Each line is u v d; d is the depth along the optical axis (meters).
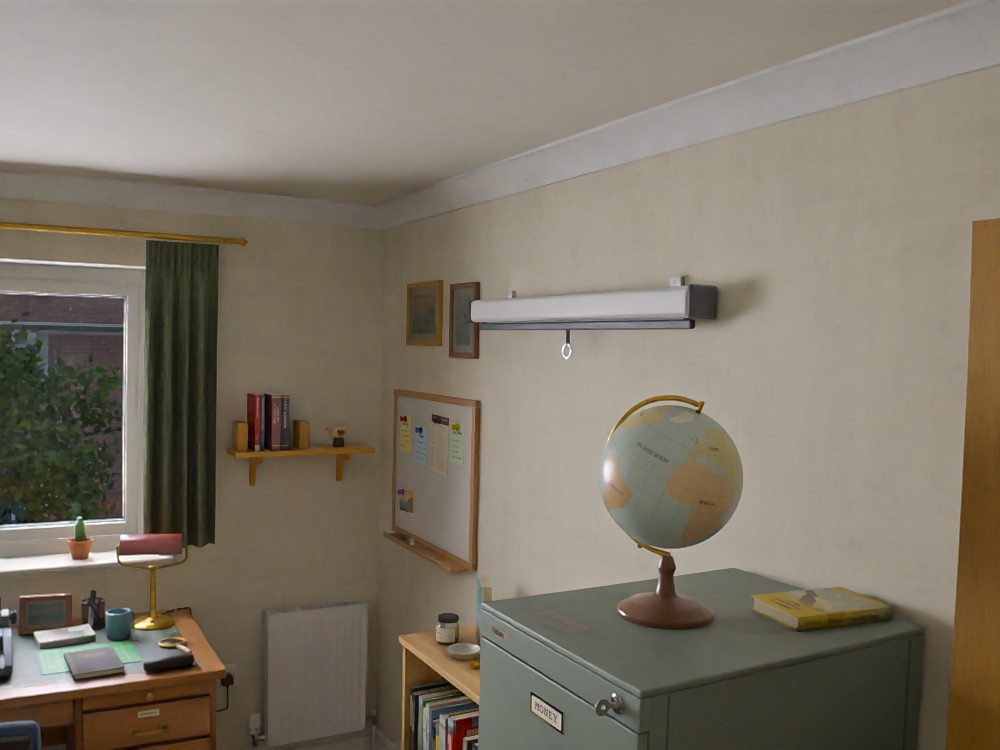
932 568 1.512
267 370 3.534
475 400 2.988
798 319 1.783
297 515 3.618
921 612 1.529
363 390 3.735
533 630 1.452
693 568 2.054
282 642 3.522
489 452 2.931
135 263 3.275
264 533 3.555
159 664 2.708
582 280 2.461
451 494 3.149
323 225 3.621
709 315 1.968
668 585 1.540
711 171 2.007
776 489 1.832
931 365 1.518
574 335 2.495
